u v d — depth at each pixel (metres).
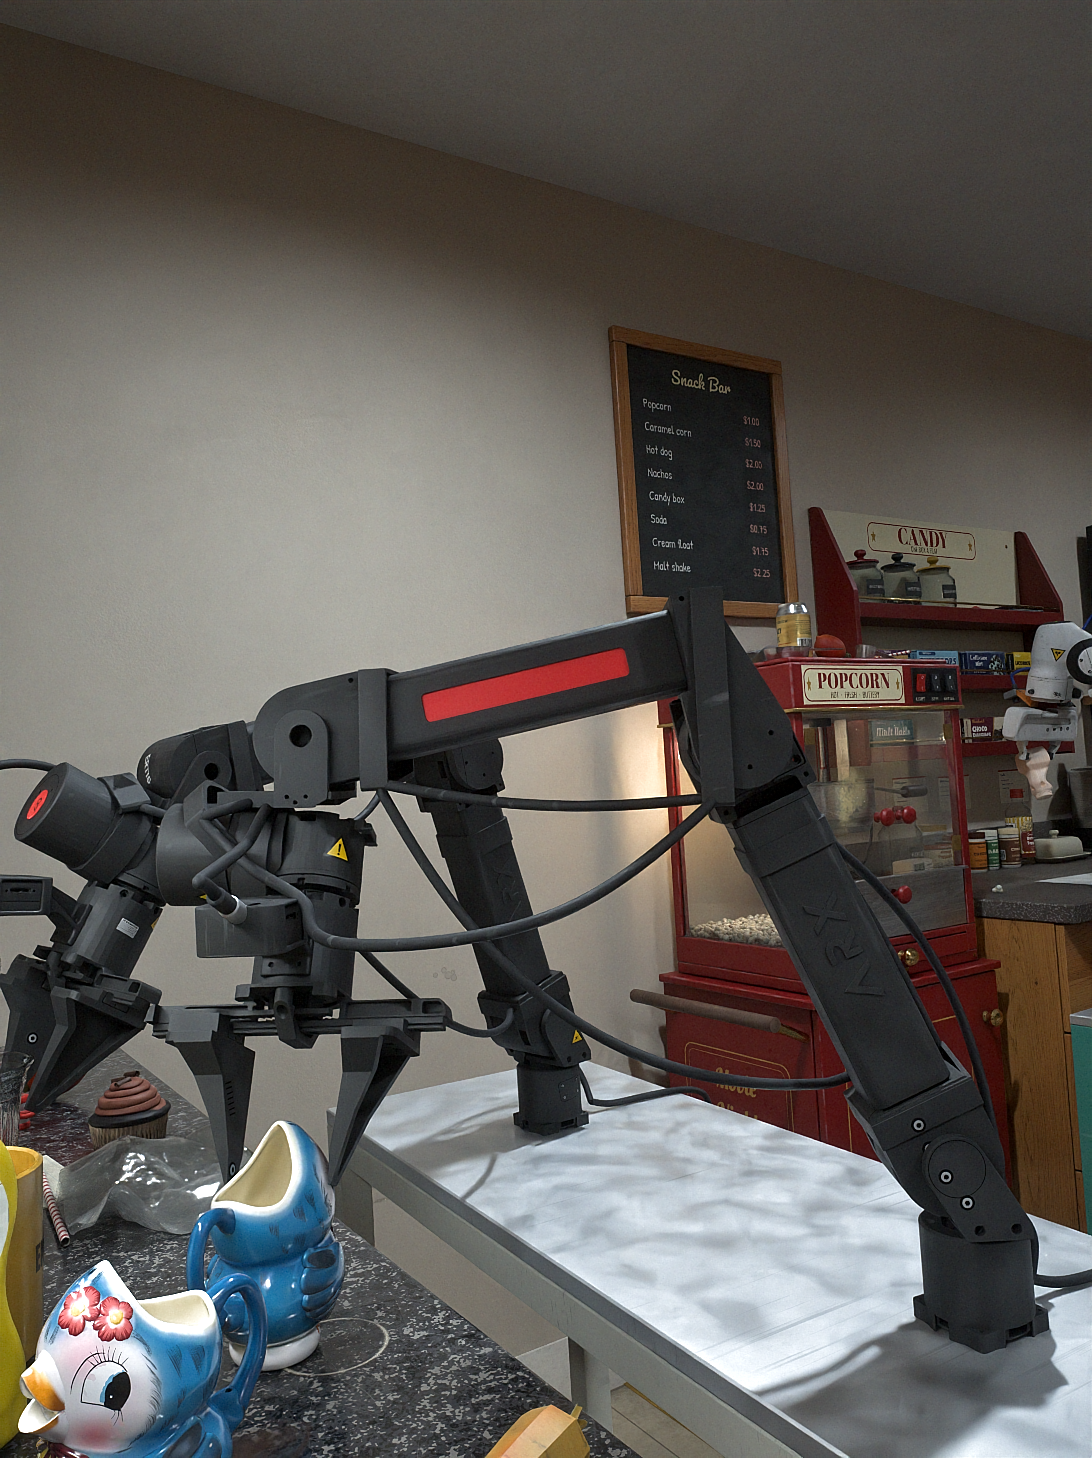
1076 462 3.309
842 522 2.716
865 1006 0.627
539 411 2.261
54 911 0.749
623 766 2.312
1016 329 3.191
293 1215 0.553
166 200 1.875
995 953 2.232
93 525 1.773
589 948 2.233
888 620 2.651
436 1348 0.565
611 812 2.287
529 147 2.183
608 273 2.385
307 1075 1.898
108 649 1.772
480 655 0.646
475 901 1.016
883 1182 0.866
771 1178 0.889
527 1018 1.012
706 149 2.228
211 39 1.819
